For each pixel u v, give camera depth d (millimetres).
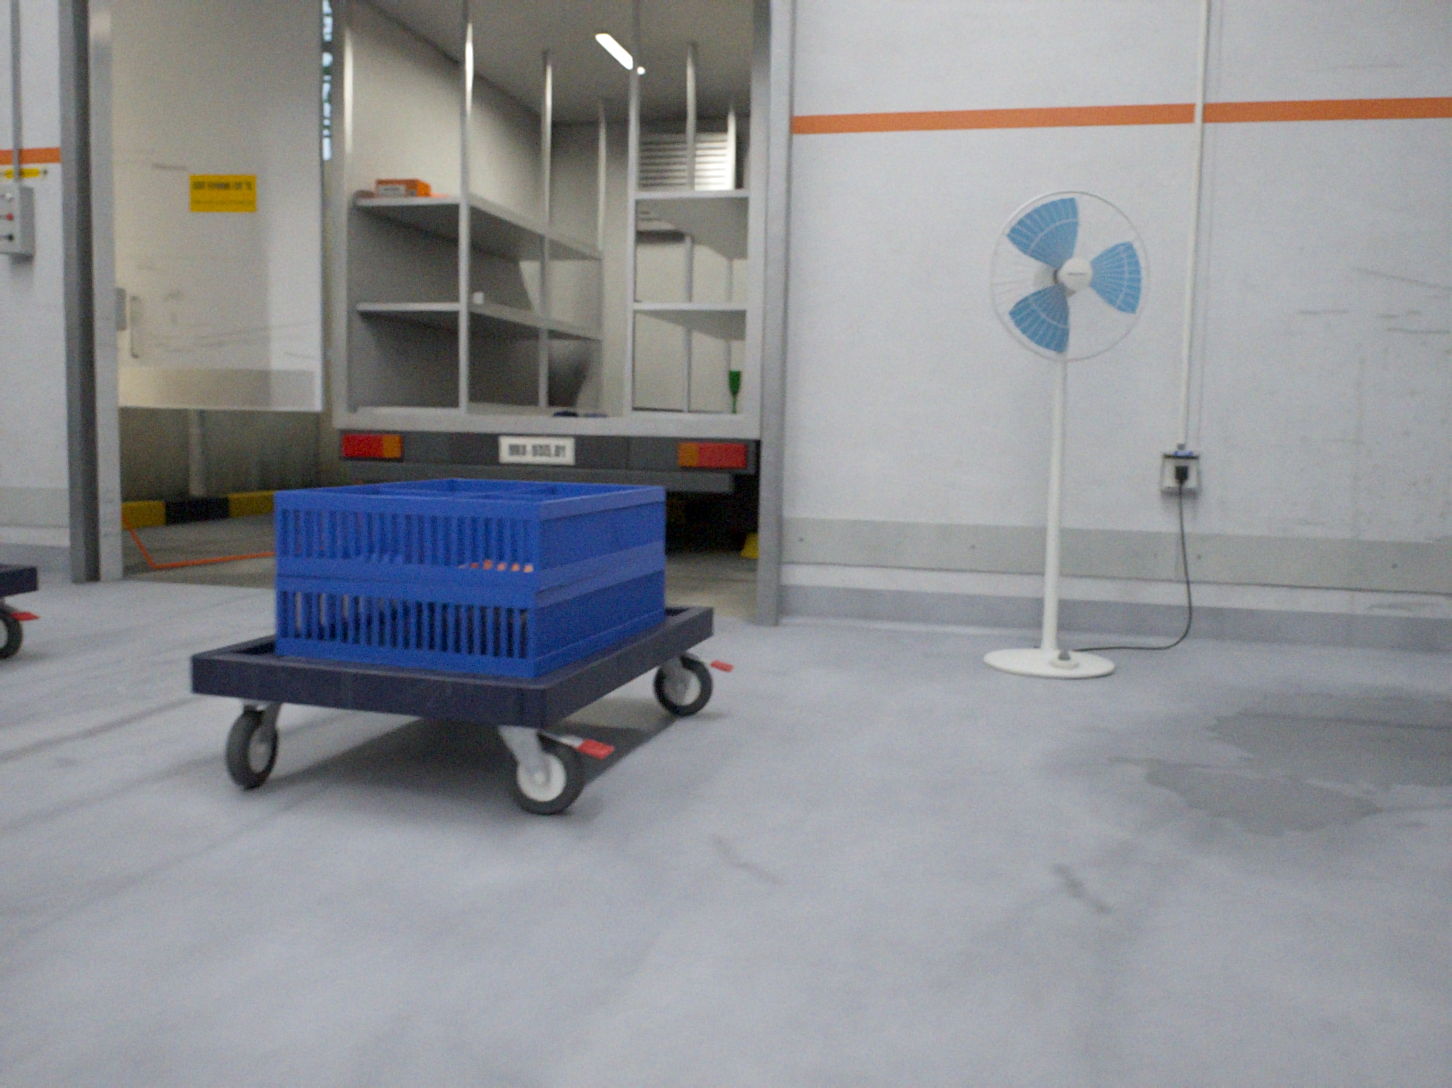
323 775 2048
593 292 7475
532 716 1773
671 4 5271
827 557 3712
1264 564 3424
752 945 1416
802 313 3668
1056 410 3073
